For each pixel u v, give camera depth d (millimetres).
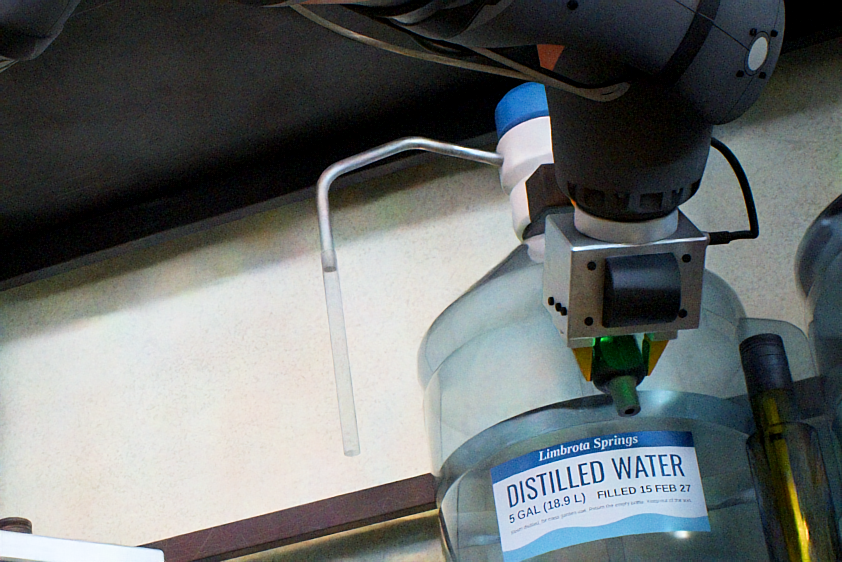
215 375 2203
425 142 1864
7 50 1246
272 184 2184
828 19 1984
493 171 2153
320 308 2179
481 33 1304
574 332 1496
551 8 1293
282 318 2194
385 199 2196
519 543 1621
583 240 1480
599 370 1535
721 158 2049
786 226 1994
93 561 1130
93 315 2299
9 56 1252
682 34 1325
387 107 2123
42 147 2148
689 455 1615
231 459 2156
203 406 2195
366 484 2080
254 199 2187
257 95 2092
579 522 1599
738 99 1381
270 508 2116
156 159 2179
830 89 2028
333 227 2210
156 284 2279
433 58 1391
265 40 2015
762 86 1397
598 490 1604
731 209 2024
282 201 2183
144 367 2245
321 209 1812
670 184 1438
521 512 1628
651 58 1330
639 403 1525
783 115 2038
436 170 2182
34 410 2285
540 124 1855
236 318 2219
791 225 1992
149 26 1986
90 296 2311
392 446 2084
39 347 2314
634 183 1435
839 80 2027
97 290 2310
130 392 2240
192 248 2277
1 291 2307
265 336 2195
